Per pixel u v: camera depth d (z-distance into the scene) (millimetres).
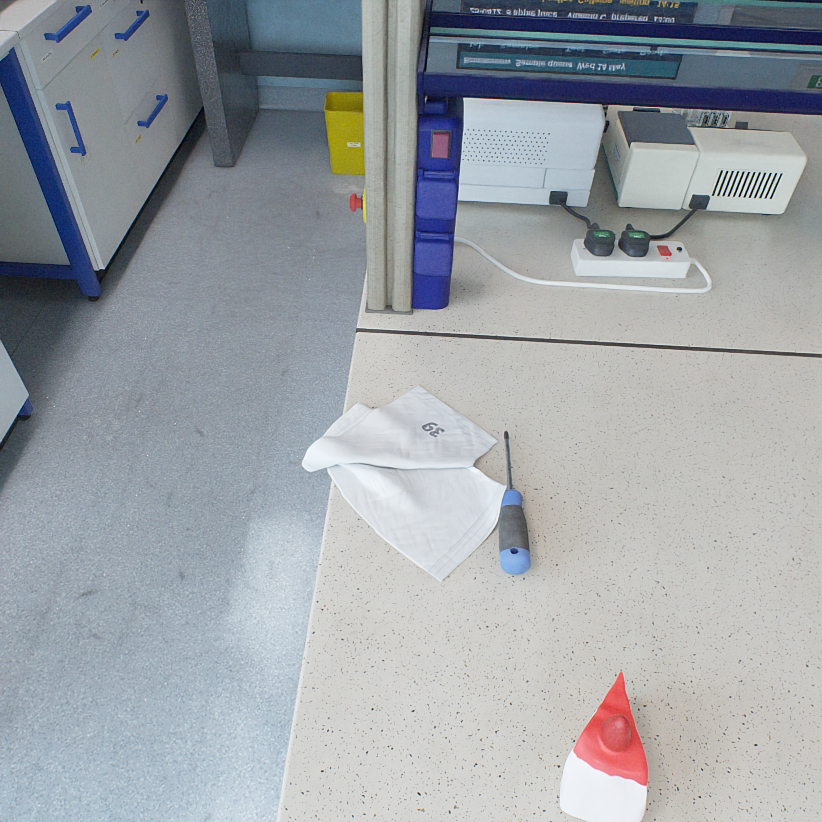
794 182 1209
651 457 870
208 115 2973
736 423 914
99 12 2270
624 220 1247
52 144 2086
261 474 1965
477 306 1067
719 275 1140
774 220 1261
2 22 1828
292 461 2000
